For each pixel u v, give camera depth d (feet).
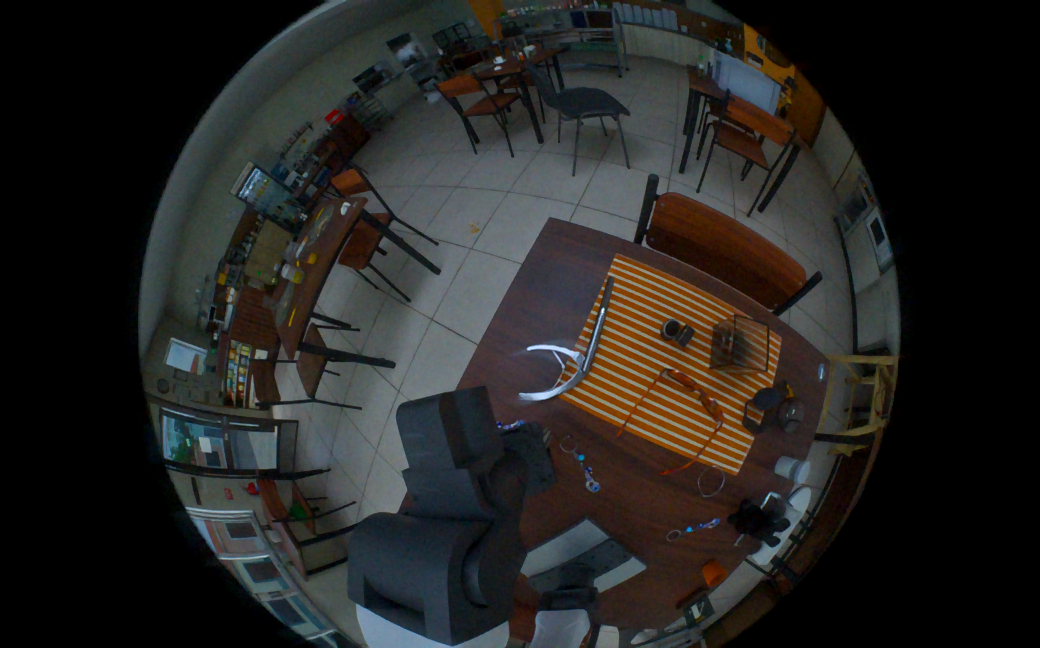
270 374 2.867
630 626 0.502
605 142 4.614
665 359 1.093
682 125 4.148
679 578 0.617
